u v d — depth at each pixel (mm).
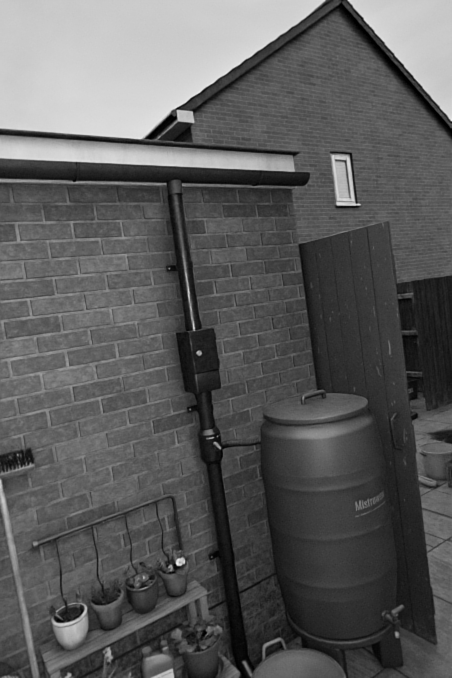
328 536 1989
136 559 2100
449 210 11158
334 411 2028
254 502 2443
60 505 1927
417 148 10549
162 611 1941
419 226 10539
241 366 2418
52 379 1919
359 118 9557
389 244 2218
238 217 2424
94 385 2009
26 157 1860
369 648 2420
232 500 2371
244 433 2418
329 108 9111
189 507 2242
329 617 2037
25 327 1868
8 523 1766
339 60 9279
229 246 2387
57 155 1924
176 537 2203
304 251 2651
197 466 2268
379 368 2367
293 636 2567
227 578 2244
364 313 2389
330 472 1968
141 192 2138
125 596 2067
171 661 1777
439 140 10994
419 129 10599
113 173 1948
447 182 11135
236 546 2380
